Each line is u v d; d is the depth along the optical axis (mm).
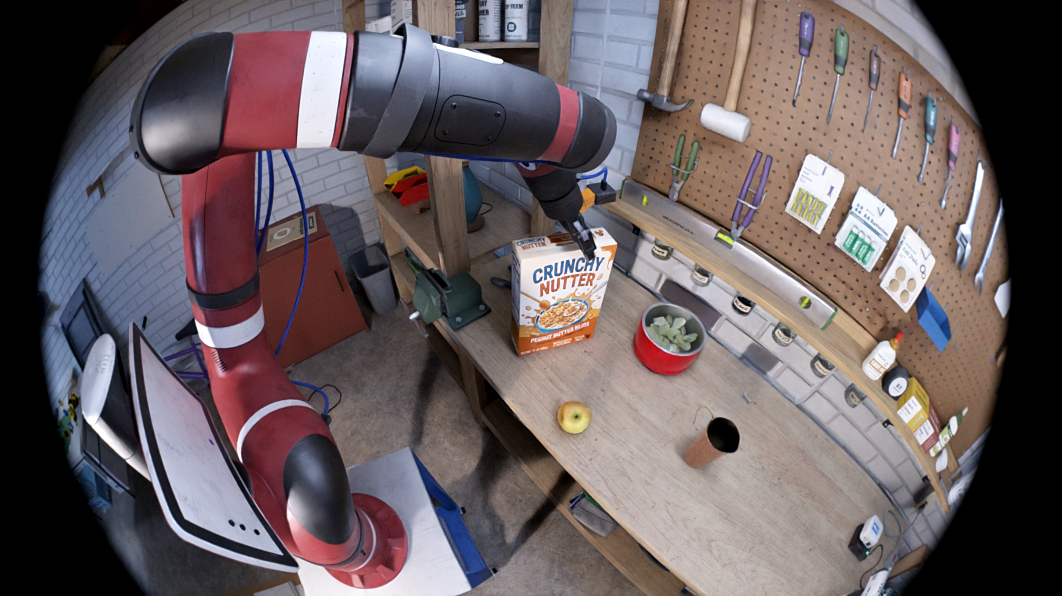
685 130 684
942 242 222
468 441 1486
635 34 642
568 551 1116
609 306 937
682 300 919
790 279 549
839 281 494
